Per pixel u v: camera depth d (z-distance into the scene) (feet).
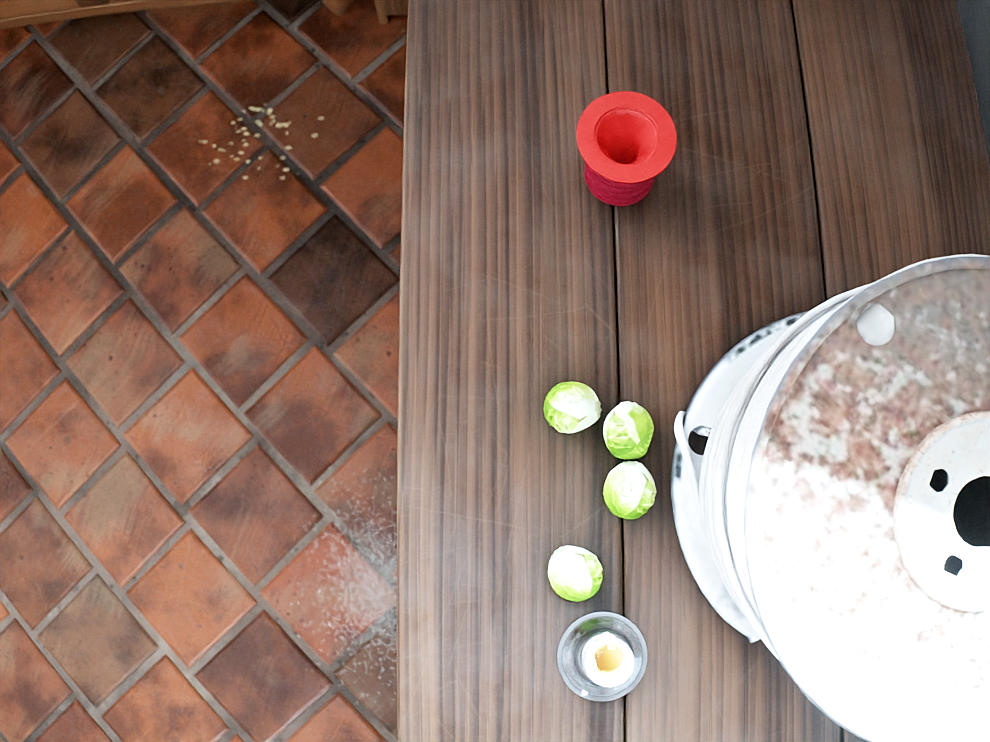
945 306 1.795
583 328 2.781
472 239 2.836
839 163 2.870
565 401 2.625
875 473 1.782
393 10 5.731
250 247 5.615
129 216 5.671
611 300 2.796
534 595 2.640
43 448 5.408
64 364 5.519
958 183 2.856
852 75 2.929
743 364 2.673
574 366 2.760
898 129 2.892
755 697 2.575
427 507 2.691
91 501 5.343
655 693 2.583
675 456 2.647
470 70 2.942
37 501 5.350
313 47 5.885
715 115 2.904
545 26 2.969
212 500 5.340
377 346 5.497
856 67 2.934
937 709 1.762
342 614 5.210
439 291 2.808
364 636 5.204
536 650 2.612
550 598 2.638
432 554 2.666
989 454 1.776
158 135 5.791
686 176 2.866
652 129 2.599
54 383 5.498
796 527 1.779
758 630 1.995
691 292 2.797
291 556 5.292
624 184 2.631
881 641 1.769
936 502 1.773
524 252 2.826
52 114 5.821
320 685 5.136
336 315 5.533
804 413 1.788
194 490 5.354
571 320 2.786
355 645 5.195
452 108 2.918
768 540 1.779
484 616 2.631
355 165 5.708
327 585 5.241
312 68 5.856
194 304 5.559
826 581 1.775
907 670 1.766
